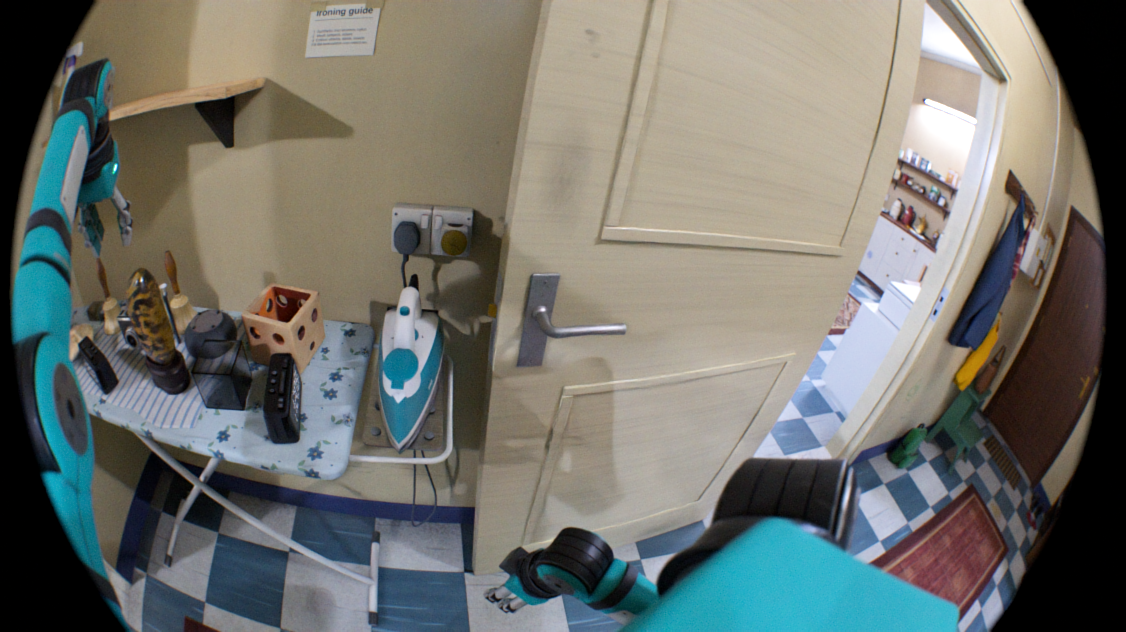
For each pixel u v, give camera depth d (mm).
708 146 595
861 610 106
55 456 67
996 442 1904
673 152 583
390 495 1195
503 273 612
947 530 1280
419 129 682
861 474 1701
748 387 991
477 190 760
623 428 895
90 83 142
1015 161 937
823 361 2606
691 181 619
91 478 104
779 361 969
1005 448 1835
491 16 599
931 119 3367
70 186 137
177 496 962
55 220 115
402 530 1229
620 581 375
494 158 734
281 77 570
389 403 557
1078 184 1043
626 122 538
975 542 1140
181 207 631
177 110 527
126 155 522
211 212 658
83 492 87
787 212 720
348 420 563
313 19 529
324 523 1154
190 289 727
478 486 894
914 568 1127
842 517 193
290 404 493
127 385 437
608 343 740
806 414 2094
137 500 781
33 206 91
